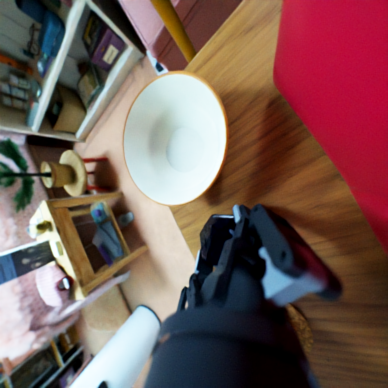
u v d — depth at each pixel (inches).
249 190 6.45
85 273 27.13
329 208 5.24
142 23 14.49
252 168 6.25
